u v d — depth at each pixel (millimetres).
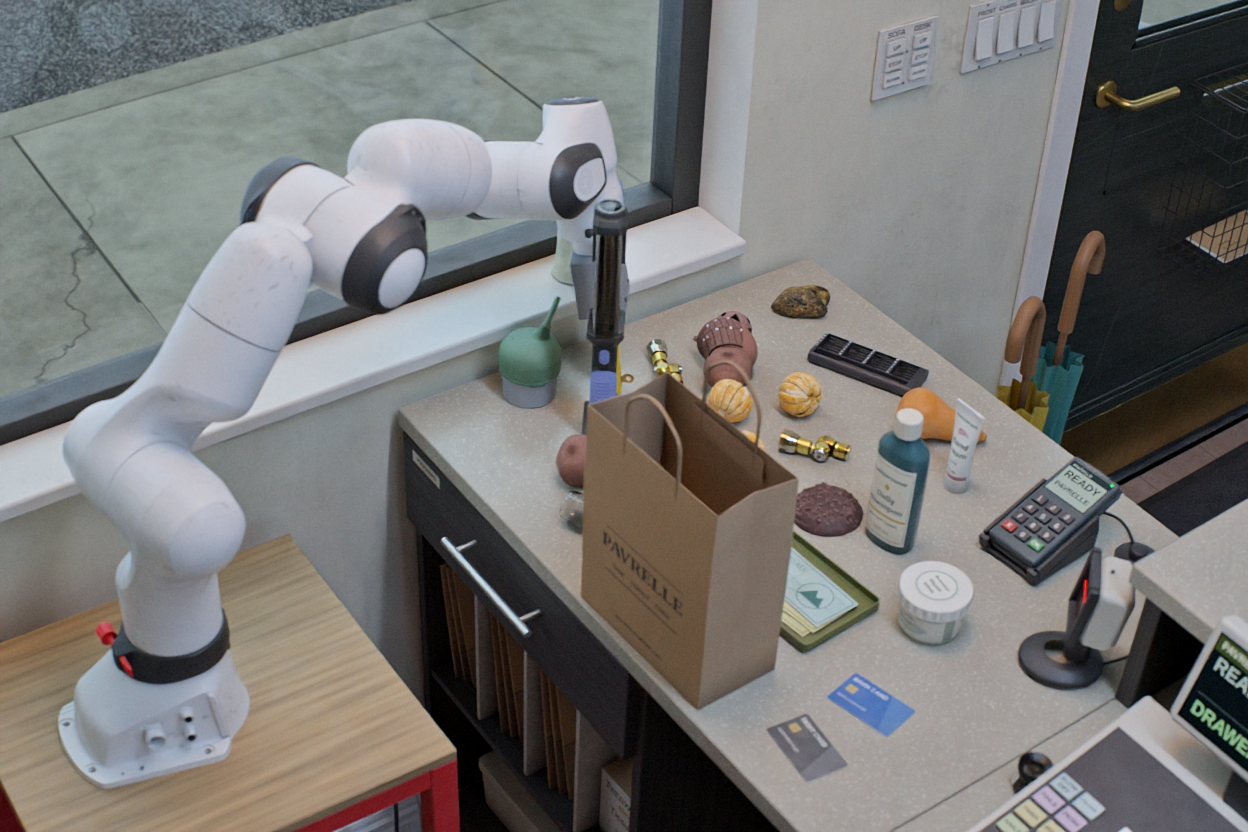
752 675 1994
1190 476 3737
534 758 2493
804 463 2310
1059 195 2997
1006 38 2699
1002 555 2167
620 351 2490
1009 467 2316
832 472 2297
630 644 2040
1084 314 3330
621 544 1974
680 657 1954
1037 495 2181
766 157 2552
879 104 2631
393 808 2846
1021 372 2820
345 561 2493
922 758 1915
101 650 2121
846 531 2201
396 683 2101
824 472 2297
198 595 1890
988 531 2174
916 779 1891
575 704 2205
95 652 2118
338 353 2340
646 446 2023
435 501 2370
